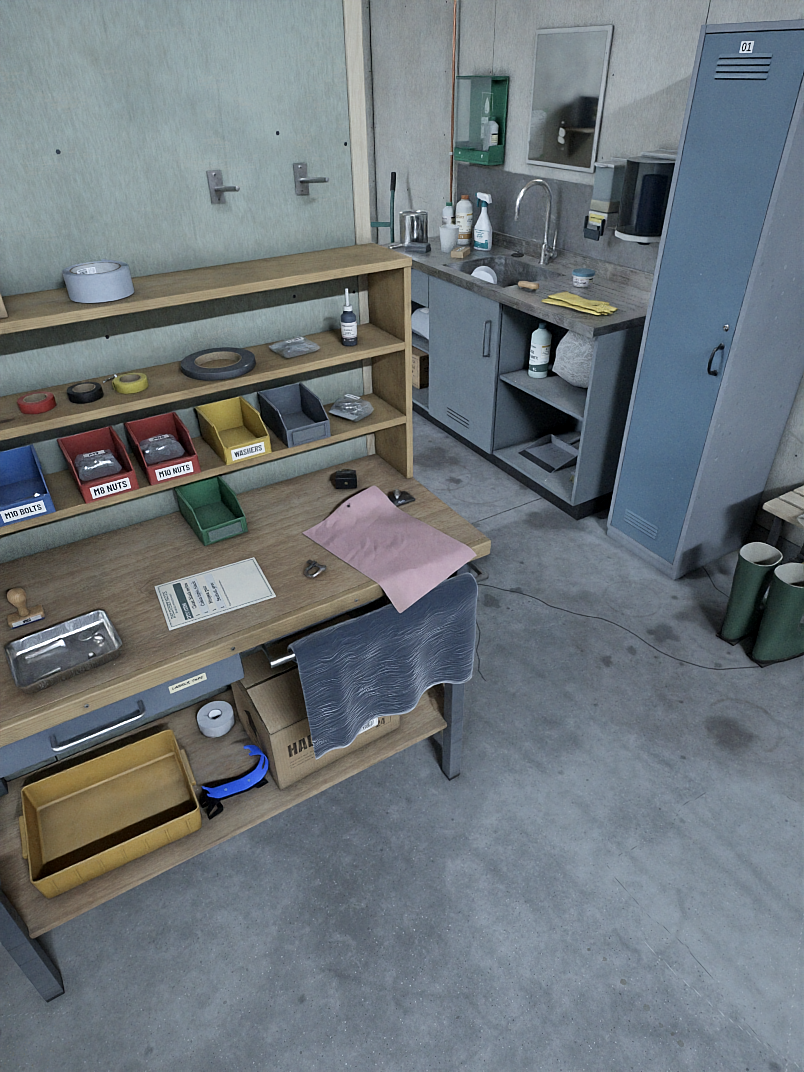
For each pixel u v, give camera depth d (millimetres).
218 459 1462
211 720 1840
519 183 3397
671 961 1590
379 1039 1472
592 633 2498
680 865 1778
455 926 1662
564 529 3049
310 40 1285
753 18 2251
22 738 1124
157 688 1258
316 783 1720
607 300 2823
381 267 1399
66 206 1214
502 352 3129
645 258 2899
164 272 1351
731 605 2369
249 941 1640
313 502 1644
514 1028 1485
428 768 2033
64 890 1495
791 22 1762
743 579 2279
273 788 1710
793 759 2040
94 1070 1434
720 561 2840
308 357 1451
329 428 1528
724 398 2288
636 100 2709
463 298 3198
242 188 1350
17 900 1489
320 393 1671
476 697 2256
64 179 1193
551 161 3161
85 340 1337
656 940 1629
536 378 3144
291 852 1823
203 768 1761
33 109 1125
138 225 1287
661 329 2405
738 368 2244
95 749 1815
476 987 1552
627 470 2760
